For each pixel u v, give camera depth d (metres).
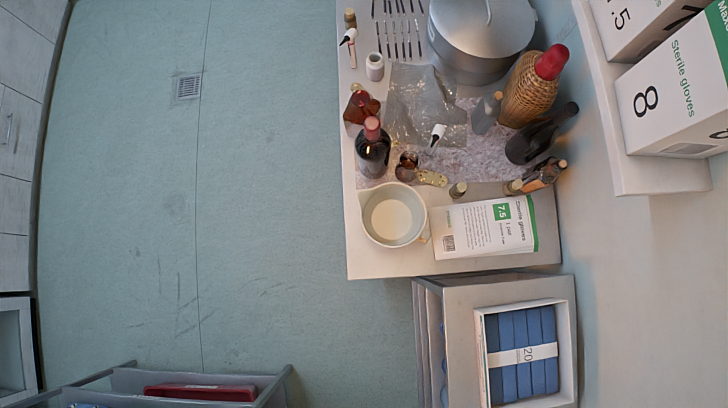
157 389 1.435
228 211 1.789
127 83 1.888
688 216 0.477
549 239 0.911
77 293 1.729
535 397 0.790
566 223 0.891
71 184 1.810
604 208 0.717
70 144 1.842
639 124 0.393
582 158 0.792
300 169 1.815
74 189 1.806
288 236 1.773
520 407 0.750
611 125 0.433
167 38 1.924
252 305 1.730
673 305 0.511
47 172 1.821
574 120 0.809
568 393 0.746
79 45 1.933
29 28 1.588
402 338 1.711
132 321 1.713
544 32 0.894
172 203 1.794
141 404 1.141
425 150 0.939
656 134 0.363
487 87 0.965
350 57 0.913
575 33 0.746
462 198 0.925
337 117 1.850
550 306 0.800
